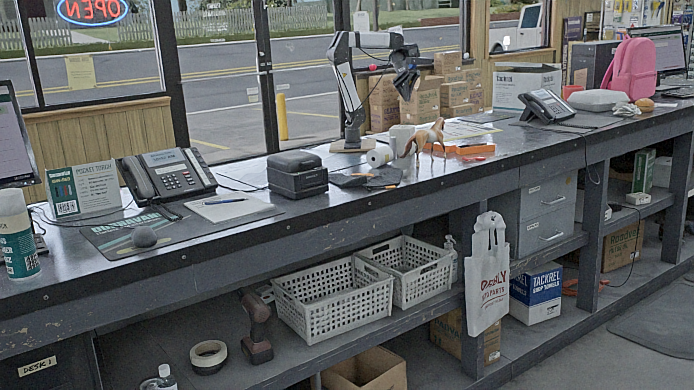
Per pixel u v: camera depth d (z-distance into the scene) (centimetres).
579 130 248.9
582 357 260.4
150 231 146.1
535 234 246.5
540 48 832.8
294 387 235.2
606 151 254.1
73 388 150.9
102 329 207.3
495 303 220.6
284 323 203.6
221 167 221.4
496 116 292.1
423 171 200.0
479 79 725.9
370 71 648.0
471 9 731.1
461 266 240.8
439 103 623.0
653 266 323.6
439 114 660.6
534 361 255.3
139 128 512.7
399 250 237.1
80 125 483.4
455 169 200.2
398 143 222.4
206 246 147.4
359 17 640.2
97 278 132.6
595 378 245.4
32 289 125.0
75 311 131.8
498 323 239.3
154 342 196.1
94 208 175.9
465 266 210.2
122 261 137.3
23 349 126.9
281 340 192.9
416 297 210.8
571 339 270.8
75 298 130.6
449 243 224.3
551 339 259.8
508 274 222.0
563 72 856.7
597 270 271.8
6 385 140.7
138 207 174.9
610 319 290.2
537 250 250.0
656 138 278.8
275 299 205.1
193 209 170.3
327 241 171.3
